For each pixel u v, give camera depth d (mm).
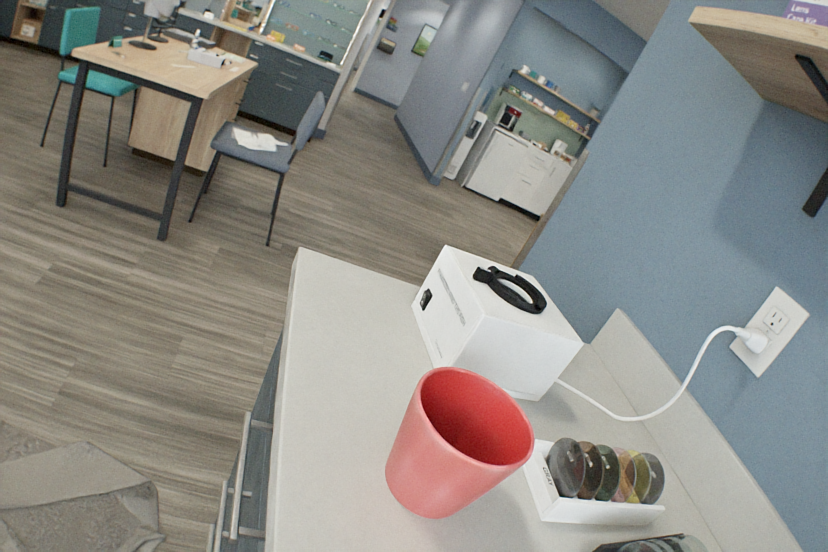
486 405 400
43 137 2082
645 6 3605
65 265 1555
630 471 511
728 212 658
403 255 3186
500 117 5703
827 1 411
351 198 3651
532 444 347
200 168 2685
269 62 3890
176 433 1271
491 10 5173
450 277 569
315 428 388
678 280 722
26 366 1134
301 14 4009
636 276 815
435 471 319
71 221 1775
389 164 5137
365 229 3256
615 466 507
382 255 3027
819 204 501
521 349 526
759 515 456
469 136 5610
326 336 504
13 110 2255
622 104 979
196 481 1178
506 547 367
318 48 4226
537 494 431
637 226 846
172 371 1455
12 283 1330
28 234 1560
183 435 1279
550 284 1052
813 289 495
